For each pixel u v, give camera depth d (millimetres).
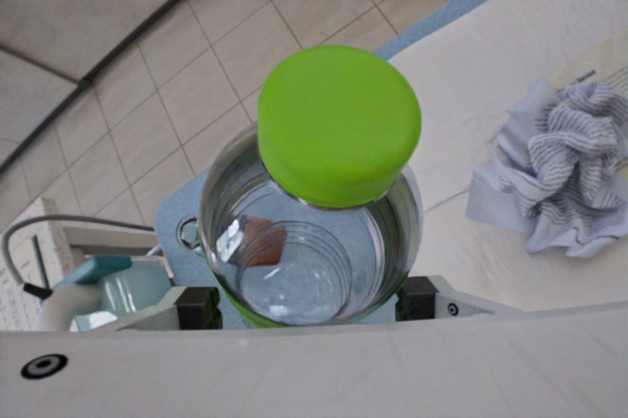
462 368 61
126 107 1672
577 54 318
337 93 66
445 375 59
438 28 361
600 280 297
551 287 309
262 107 64
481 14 347
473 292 329
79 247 607
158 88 1621
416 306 112
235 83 1496
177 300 115
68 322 344
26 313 524
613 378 54
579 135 265
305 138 62
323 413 53
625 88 302
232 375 62
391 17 1318
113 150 1671
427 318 113
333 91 66
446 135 349
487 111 339
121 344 72
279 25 1459
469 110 344
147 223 1569
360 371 62
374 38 1331
